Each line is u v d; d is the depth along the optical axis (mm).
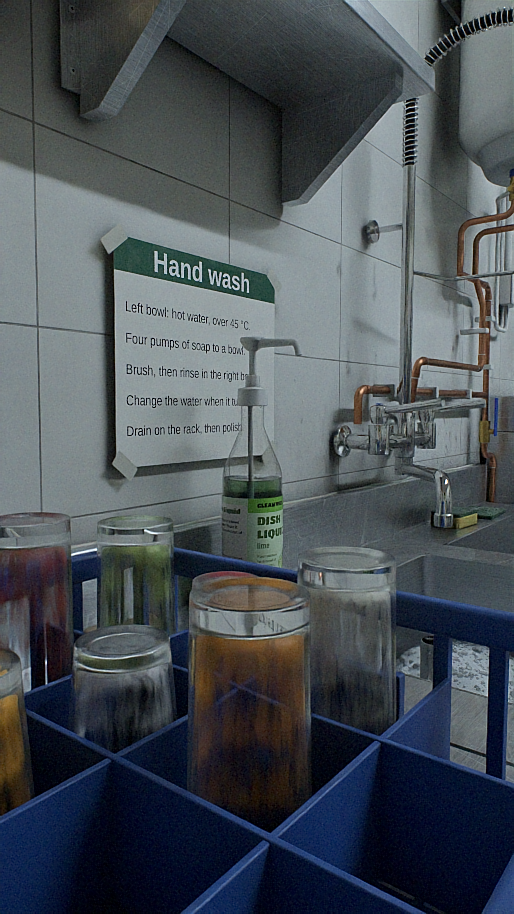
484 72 1281
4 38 603
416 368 1230
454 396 1442
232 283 863
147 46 613
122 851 300
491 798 285
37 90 632
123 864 300
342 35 744
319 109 897
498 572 1018
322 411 1080
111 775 302
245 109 885
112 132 707
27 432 641
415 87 865
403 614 410
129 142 727
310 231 1027
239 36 747
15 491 633
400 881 315
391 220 1249
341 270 1108
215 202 845
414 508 1325
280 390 981
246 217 898
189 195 806
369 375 1207
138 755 315
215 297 837
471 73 1317
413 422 1138
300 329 1017
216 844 262
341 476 1141
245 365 893
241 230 890
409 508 1306
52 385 661
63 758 325
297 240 999
